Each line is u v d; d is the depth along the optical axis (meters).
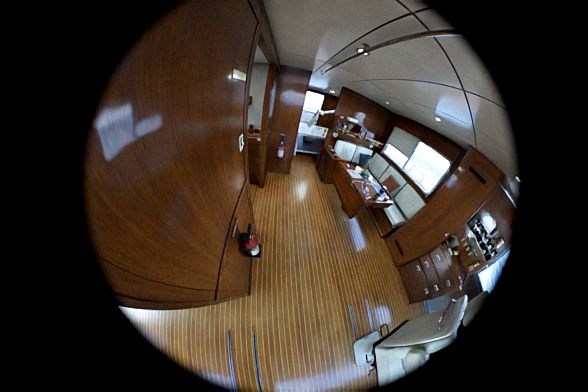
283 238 1.471
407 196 1.663
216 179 0.372
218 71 0.201
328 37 0.391
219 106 0.285
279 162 2.380
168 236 0.136
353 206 1.448
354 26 0.222
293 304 0.855
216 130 0.312
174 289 0.102
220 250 0.395
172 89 0.095
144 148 0.080
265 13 0.188
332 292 1.007
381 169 2.396
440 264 0.615
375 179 1.799
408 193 1.654
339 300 0.929
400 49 0.231
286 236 1.504
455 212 0.625
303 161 3.185
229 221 0.526
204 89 0.185
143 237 0.074
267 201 1.892
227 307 0.652
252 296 0.832
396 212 1.663
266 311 0.740
